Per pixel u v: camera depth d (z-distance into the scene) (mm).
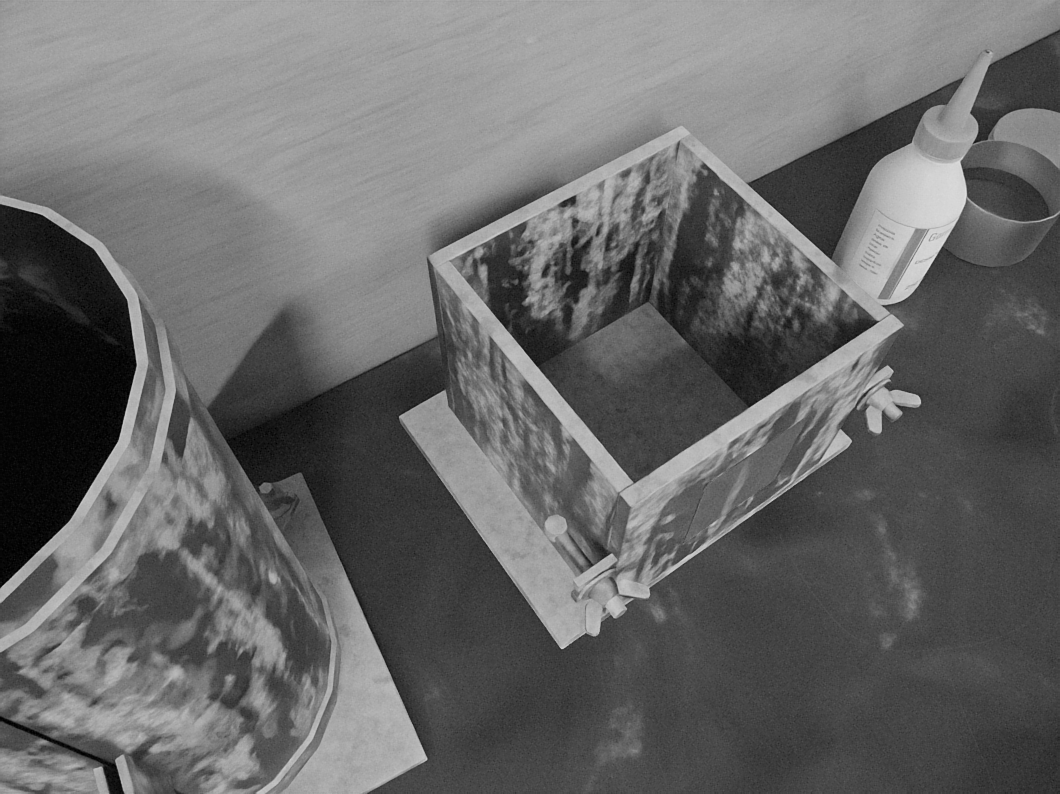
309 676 433
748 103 622
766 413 409
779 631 519
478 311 438
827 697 500
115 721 292
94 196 397
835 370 422
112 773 317
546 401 412
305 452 576
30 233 287
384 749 479
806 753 485
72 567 228
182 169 412
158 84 374
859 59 658
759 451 446
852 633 518
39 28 332
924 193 555
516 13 450
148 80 370
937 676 506
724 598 529
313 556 534
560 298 551
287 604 390
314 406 594
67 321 334
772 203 689
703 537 518
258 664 363
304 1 382
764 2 549
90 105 365
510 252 483
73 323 334
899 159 562
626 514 394
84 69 352
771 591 531
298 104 419
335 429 585
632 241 552
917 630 520
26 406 376
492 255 475
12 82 341
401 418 580
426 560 539
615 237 537
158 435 252
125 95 370
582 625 511
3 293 319
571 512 466
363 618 515
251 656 354
